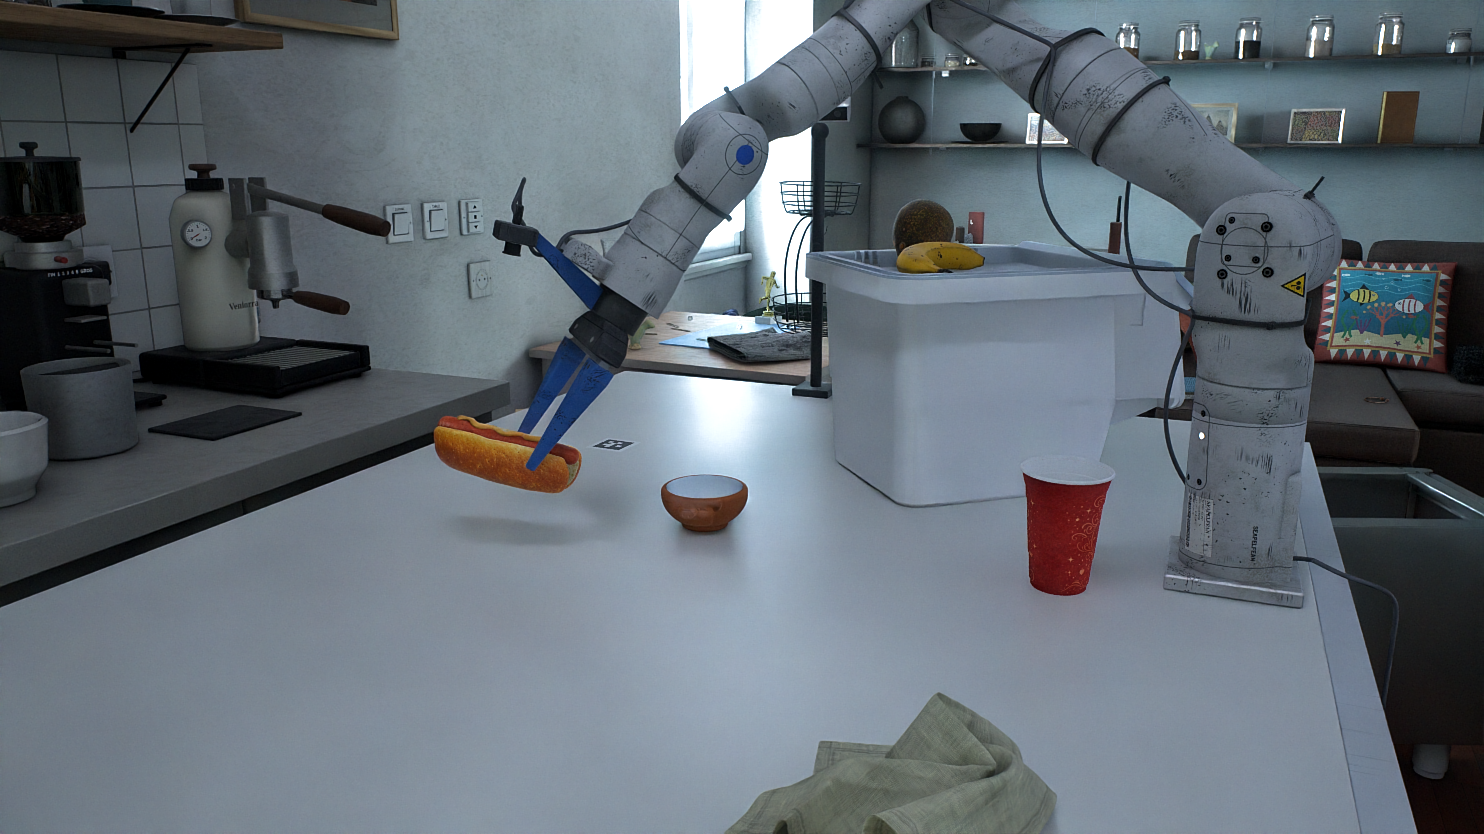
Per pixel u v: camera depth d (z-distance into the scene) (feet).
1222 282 3.016
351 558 3.445
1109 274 3.797
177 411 5.101
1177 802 2.166
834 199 16.243
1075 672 2.699
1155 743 2.379
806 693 2.597
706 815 2.126
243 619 3.004
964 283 3.634
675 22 11.255
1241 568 3.130
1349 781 2.241
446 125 8.166
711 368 8.598
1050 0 16.108
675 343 9.541
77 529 3.612
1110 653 2.799
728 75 14.447
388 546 3.548
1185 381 12.553
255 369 5.334
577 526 3.731
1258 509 3.082
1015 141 16.737
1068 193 16.591
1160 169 3.250
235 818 2.118
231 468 4.205
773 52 15.093
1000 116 16.746
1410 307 13.639
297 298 5.515
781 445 4.729
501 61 8.695
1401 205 14.894
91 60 5.587
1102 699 2.568
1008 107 16.671
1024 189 16.836
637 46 10.603
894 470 3.919
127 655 2.793
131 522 3.792
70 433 4.266
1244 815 2.124
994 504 3.954
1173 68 15.650
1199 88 15.572
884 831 1.913
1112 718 2.483
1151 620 2.992
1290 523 3.097
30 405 4.264
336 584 3.242
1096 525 3.111
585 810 2.142
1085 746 2.368
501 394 5.689
